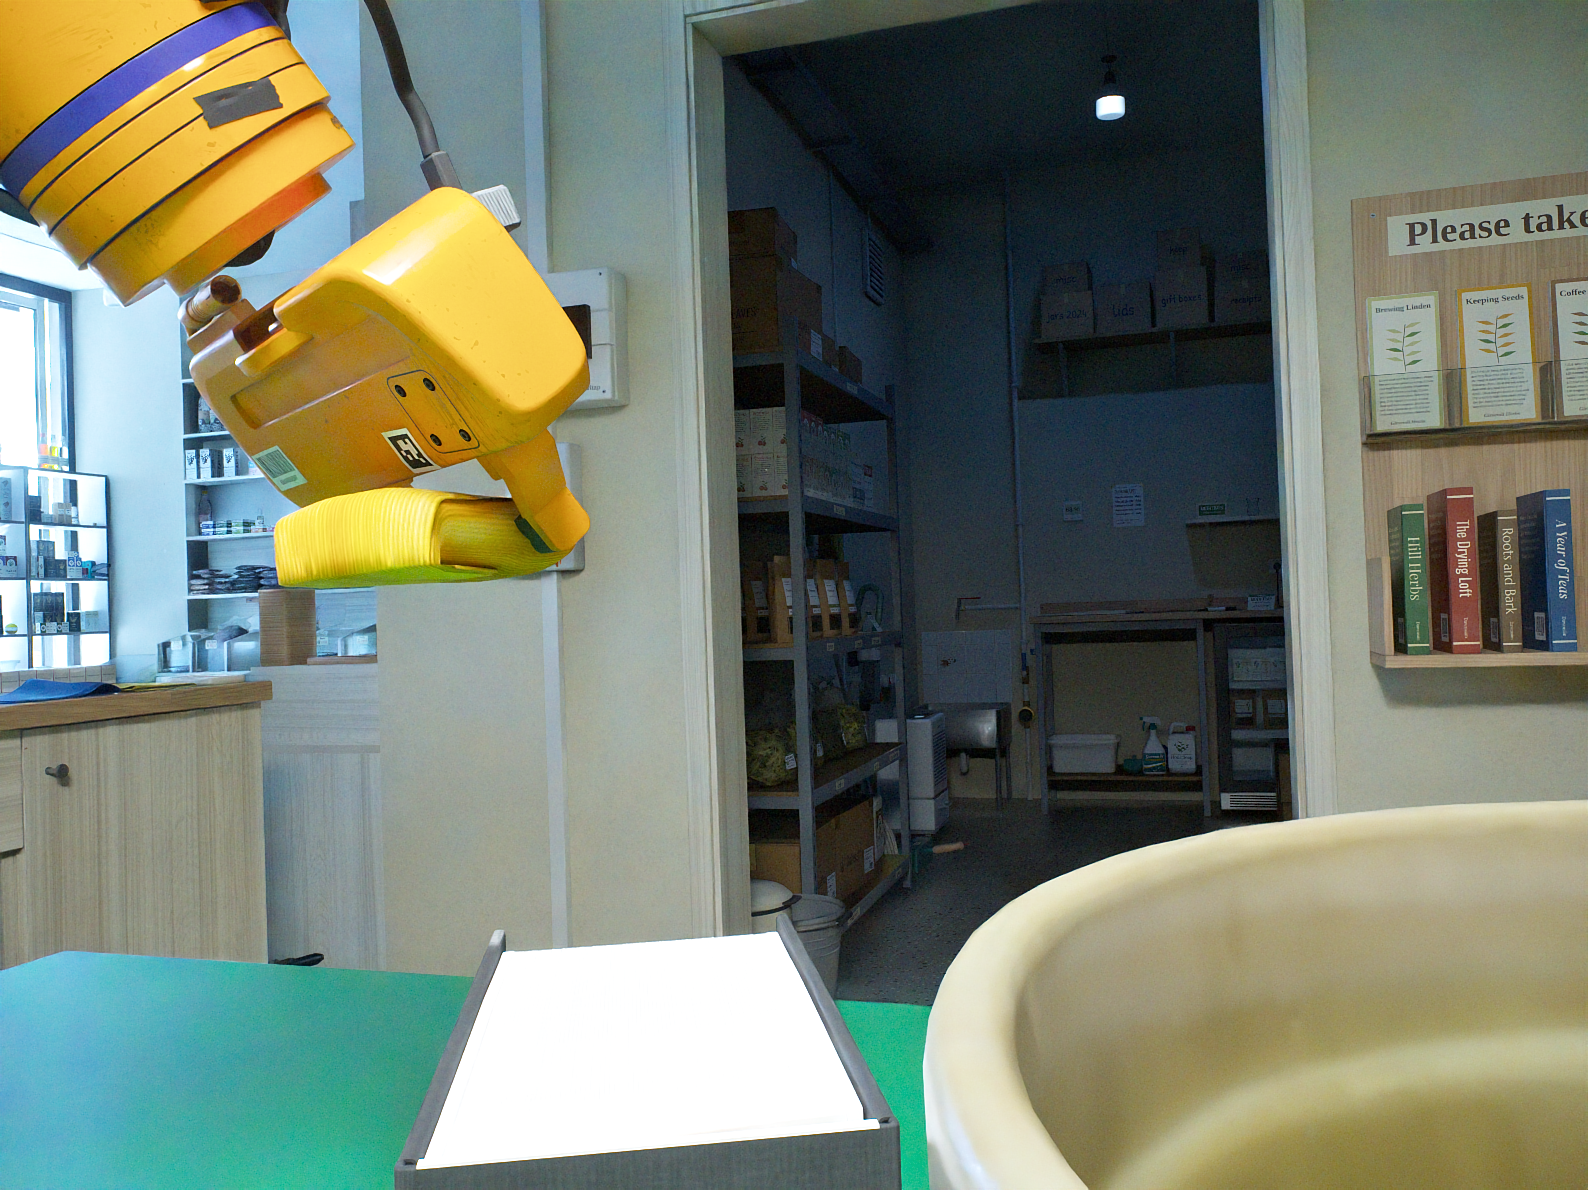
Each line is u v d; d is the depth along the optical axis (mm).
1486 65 1929
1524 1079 213
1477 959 218
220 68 378
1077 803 6261
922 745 5406
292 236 7164
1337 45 1992
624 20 2362
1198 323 5963
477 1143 183
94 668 2269
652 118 2344
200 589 7818
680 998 249
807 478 3601
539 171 2384
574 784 2383
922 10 2302
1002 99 5554
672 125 2319
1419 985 215
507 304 381
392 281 363
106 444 8074
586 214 2383
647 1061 214
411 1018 810
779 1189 177
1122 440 6354
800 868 3425
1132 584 6335
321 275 371
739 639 2432
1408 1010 214
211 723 2119
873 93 5440
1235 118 5873
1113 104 5117
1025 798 6474
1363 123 1980
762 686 4275
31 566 7518
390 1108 662
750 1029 229
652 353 2341
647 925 2336
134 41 364
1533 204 1898
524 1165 173
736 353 3465
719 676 2323
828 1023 227
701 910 2291
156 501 7952
